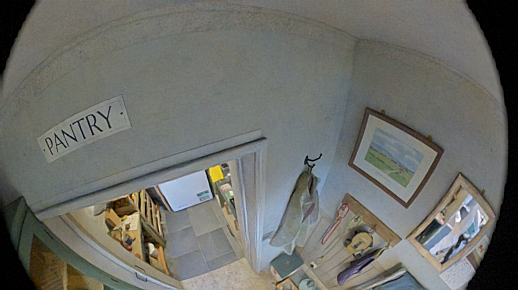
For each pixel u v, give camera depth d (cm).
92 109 23.2
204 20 26.8
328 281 116.7
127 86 26.5
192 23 26.3
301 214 81.4
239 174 77.6
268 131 53.5
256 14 30.3
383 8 13.7
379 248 59.3
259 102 46.3
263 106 47.7
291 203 80.7
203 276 154.5
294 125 58.7
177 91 33.4
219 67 35.6
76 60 15.5
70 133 21.1
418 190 41.2
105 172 30.9
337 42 48.3
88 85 20.6
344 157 82.8
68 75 15.9
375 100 56.6
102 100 24.2
